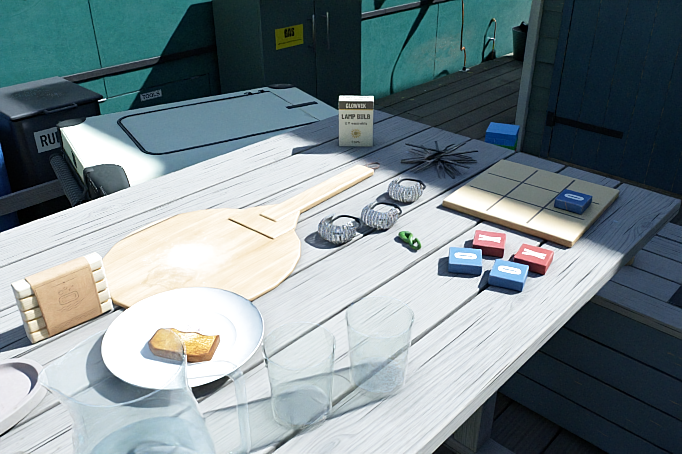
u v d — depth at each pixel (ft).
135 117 6.500
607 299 4.531
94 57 8.670
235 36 9.488
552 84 9.968
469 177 4.112
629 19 8.829
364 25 12.411
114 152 5.670
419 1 13.377
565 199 3.579
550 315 2.809
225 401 2.356
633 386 4.643
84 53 8.550
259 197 3.849
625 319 4.491
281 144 4.608
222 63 9.965
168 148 5.747
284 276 3.049
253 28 9.131
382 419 2.275
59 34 8.226
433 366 2.520
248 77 9.631
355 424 2.255
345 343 2.645
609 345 4.662
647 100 9.056
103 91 8.931
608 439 4.979
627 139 9.461
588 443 5.247
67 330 2.730
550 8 9.551
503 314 2.816
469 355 2.577
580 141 9.990
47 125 7.068
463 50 15.265
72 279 2.647
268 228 3.437
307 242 3.375
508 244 3.350
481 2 15.132
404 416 2.287
